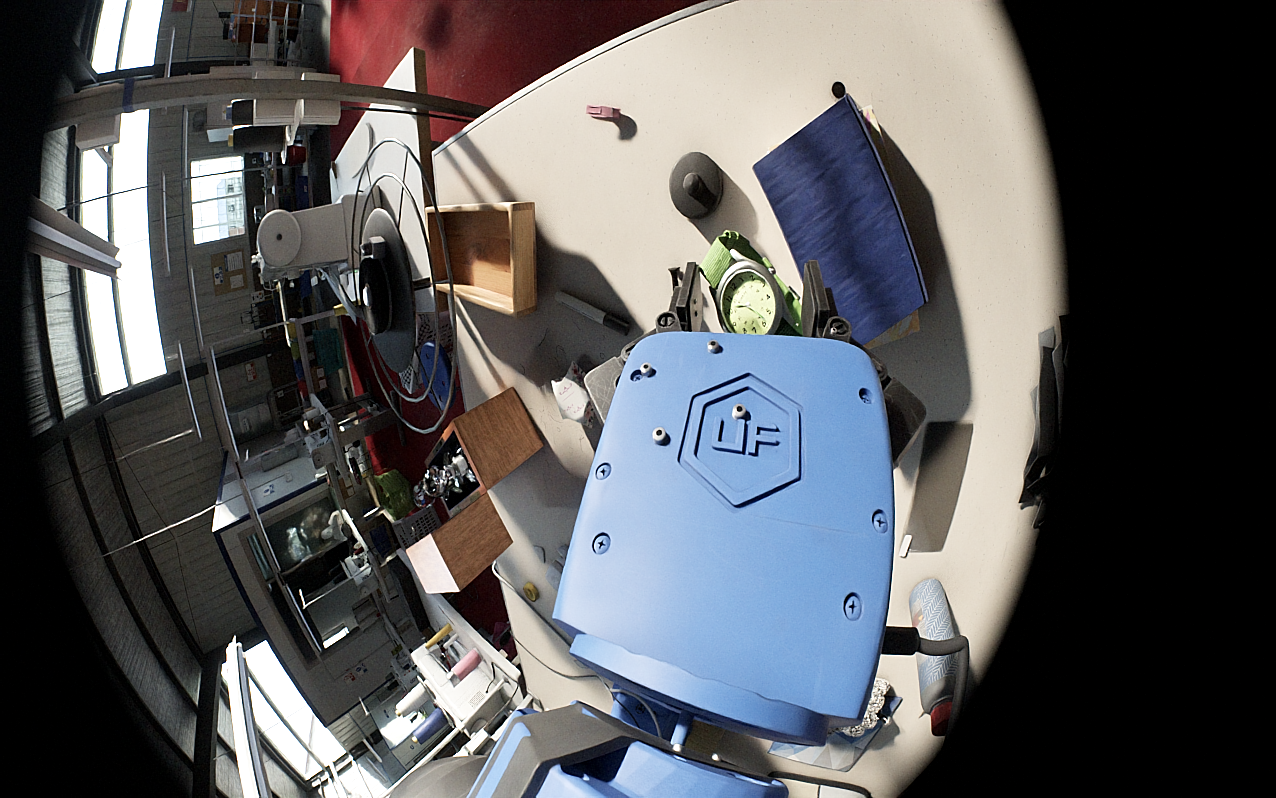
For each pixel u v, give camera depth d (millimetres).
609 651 56
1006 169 112
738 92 315
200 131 4160
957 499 180
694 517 73
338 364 3833
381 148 897
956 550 173
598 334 513
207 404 4557
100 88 163
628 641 60
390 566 1711
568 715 54
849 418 69
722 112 333
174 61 3368
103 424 2581
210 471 4475
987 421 154
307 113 494
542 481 667
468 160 647
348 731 5820
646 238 433
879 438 61
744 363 100
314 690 3295
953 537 179
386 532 4218
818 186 245
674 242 408
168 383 3732
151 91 241
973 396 169
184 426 4108
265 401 5124
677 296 174
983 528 146
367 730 6276
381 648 4382
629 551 75
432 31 1845
